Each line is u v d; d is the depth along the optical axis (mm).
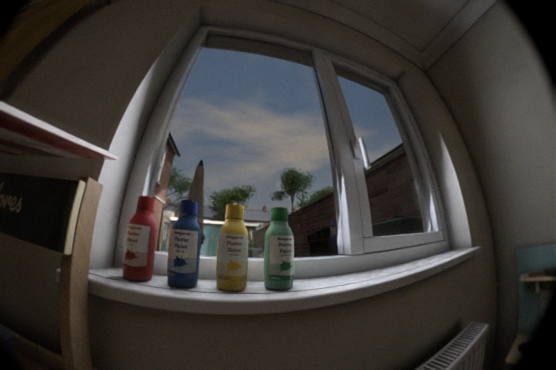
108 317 181
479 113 587
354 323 262
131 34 385
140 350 177
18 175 128
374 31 804
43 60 280
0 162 173
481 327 229
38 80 257
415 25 684
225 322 226
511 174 434
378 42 823
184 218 275
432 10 542
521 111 343
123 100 303
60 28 345
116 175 302
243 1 609
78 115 266
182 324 210
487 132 555
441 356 211
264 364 211
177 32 423
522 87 308
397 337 264
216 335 215
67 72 290
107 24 390
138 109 346
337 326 255
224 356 205
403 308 290
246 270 273
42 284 155
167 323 205
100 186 203
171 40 405
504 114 438
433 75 862
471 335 223
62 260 135
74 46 326
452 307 320
